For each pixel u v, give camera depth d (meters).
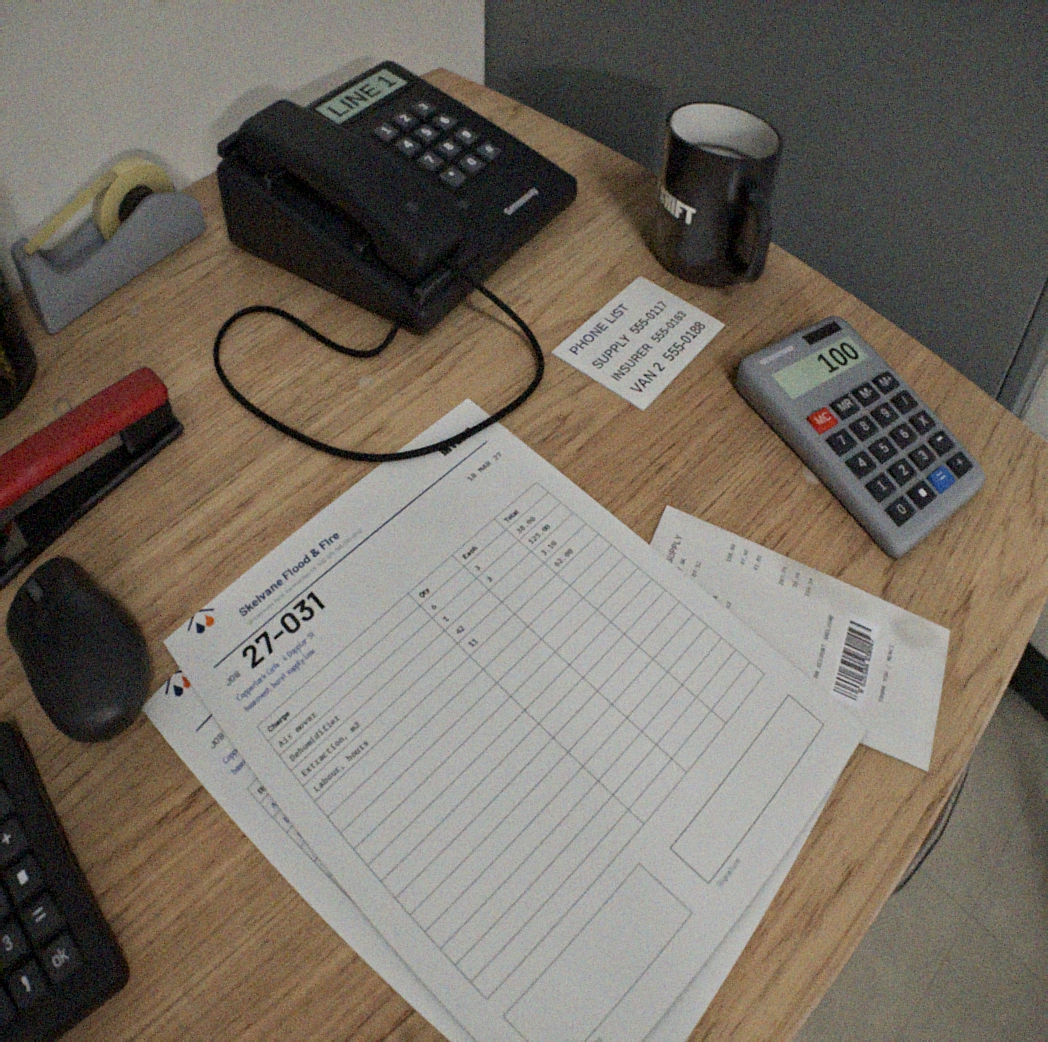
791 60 0.556
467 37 0.772
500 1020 0.293
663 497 0.448
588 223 0.597
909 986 0.950
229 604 0.398
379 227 0.481
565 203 0.592
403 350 0.509
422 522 0.431
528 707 0.373
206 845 0.328
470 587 0.409
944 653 0.395
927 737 0.367
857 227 0.596
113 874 0.315
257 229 0.538
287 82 0.653
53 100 0.493
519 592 0.408
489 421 0.469
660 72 0.655
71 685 0.331
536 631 0.396
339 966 0.304
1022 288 0.508
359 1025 0.290
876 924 1.004
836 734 0.367
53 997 0.267
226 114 0.626
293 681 0.375
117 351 0.508
